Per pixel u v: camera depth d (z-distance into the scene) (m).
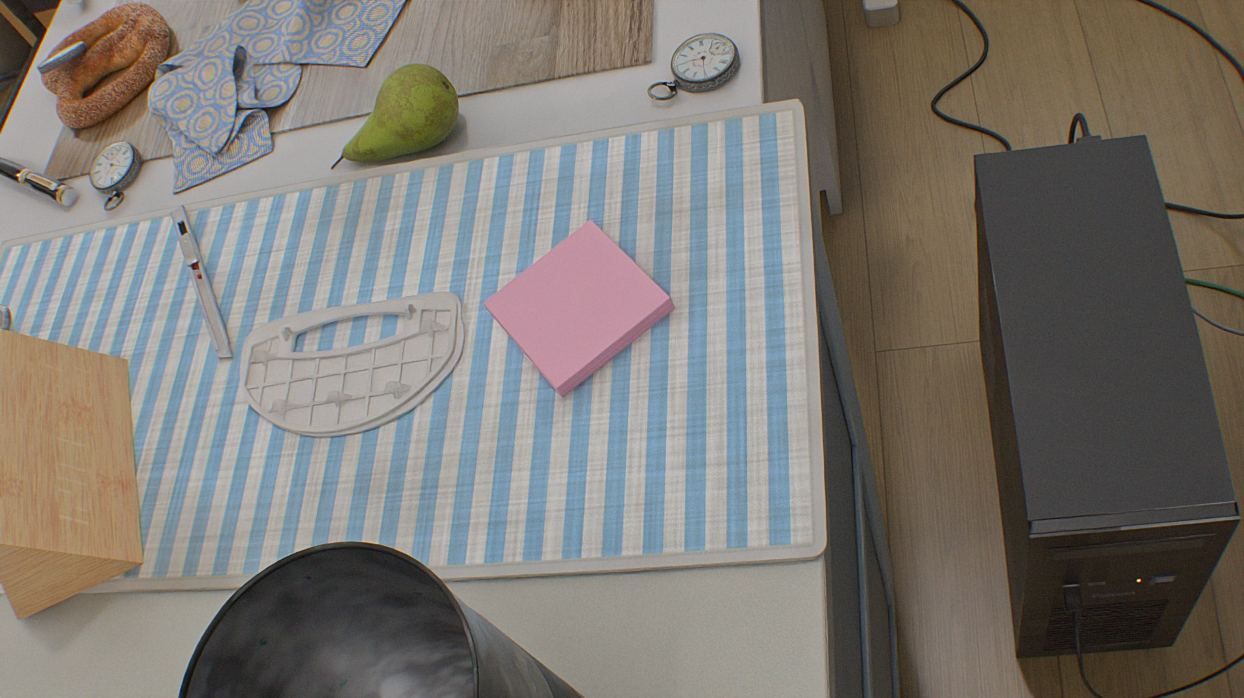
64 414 0.629
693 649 0.502
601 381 0.583
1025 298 1.045
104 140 0.904
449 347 0.615
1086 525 0.922
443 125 0.755
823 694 0.475
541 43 0.804
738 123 0.645
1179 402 0.951
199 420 0.647
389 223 0.683
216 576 0.589
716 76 0.730
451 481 0.577
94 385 0.658
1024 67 1.689
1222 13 1.637
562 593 0.533
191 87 0.872
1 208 0.906
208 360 0.669
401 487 0.584
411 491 0.581
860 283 1.577
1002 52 1.716
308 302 0.669
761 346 0.566
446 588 0.324
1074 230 1.066
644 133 0.661
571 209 0.647
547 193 0.659
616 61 0.773
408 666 0.431
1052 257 1.059
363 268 0.670
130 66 0.949
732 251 0.601
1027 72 1.683
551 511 0.553
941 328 1.506
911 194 1.629
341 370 0.630
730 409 0.553
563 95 0.775
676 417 0.560
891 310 1.542
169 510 0.620
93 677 0.583
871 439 1.455
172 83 0.879
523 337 0.597
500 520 0.558
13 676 0.598
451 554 0.556
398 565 0.348
